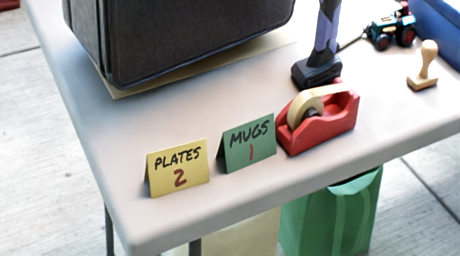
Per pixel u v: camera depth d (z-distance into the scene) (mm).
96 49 1092
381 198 2136
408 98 1189
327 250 1878
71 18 1178
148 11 1056
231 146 1011
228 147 1009
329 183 1067
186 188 991
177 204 966
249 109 1142
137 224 934
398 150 1119
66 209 2033
